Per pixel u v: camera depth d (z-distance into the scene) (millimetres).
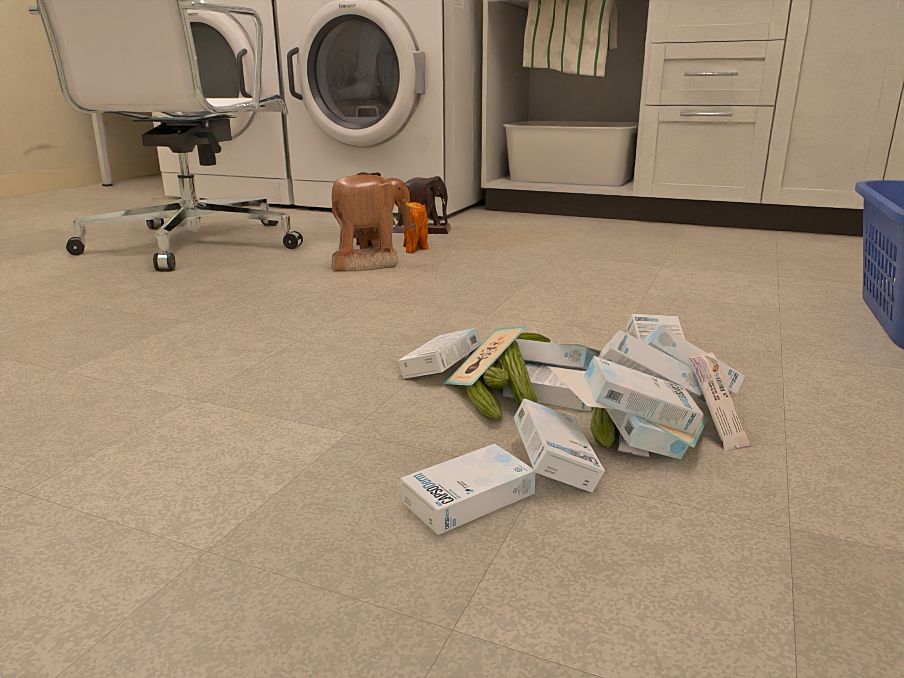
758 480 911
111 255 2121
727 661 627
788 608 690
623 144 2575
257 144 2827
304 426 1060
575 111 3044
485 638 654
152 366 1287
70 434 1039
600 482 908
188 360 1314
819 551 773
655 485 901
